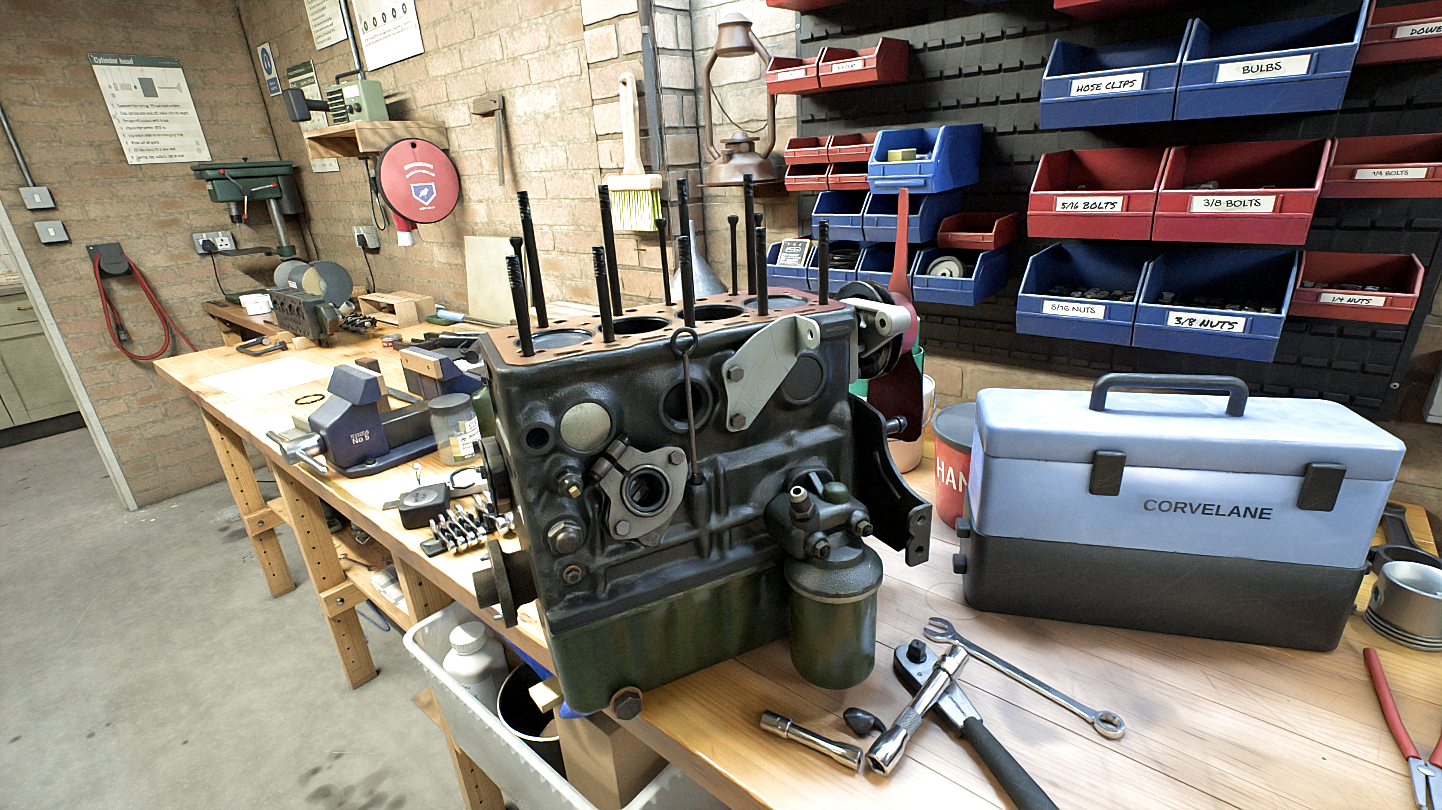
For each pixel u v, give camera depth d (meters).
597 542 0.533
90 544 2.688
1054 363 1.088
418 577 1.171
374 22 2.156
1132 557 0.636
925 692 0.570
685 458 0.541
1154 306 0.807
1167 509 0.612
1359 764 0.513
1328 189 0.725
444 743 1.643
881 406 0.745
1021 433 0.623
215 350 2.065
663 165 1.391
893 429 0.613
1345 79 0.642
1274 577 0.606
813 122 1.236
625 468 0.522
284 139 3.007
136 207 2.759
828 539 0.557
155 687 1.888
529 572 0.582
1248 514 0.594
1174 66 0.723
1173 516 0.613
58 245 2.603
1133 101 0.759
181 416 3.020
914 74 1.082
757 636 0.653
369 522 0.990
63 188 2.582
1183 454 0.590
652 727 0.598
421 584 1.179
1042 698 0.593
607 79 1.413
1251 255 0.869
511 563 0.582
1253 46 0.804
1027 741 0.552
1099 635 0.664
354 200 2.717
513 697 1.115
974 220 1.090
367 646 1.838
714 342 0.537
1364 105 0.762
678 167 1.413
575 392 0.501
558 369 0.486
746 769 0.543
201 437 3.094
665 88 1.340
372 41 2.203
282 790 1.542
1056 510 0.642
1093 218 0.822
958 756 0.543
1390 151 0.757
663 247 0.613
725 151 1.227
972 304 0.985
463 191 2.140
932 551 0.818
